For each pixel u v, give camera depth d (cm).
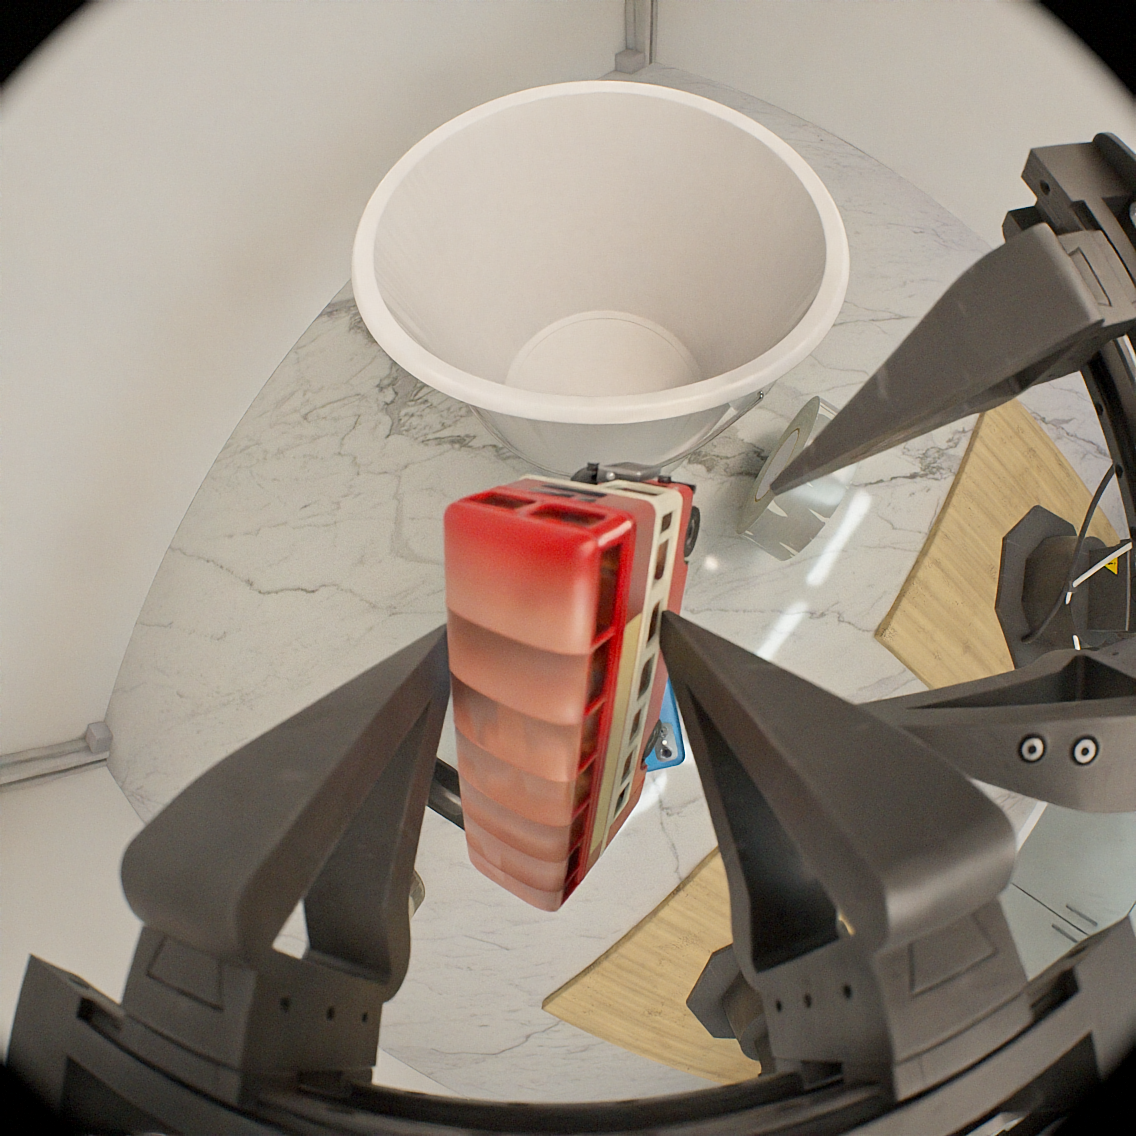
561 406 18.3
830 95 38.3
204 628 48.5
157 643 49.3
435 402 47.1
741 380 17.6
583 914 41.7
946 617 38.5
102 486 35.5
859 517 41.9
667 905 39.5
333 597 46.7
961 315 5.2
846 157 44.6
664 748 41.4
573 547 6.6
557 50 39.9
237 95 20.0
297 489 48.1
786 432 39.1
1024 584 36.4
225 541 48.9
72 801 39.1
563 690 7.5
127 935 30.8
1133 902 42.5
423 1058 41.5
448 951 42.7
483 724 8.7
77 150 12.0
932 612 38.8
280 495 48.3
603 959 39.9
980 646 37.8
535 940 41.9
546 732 7.9
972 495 38.9
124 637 48.9
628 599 8.1
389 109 33.5
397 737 7.1
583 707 7.8
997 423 38.9
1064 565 30.5
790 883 5.9
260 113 23.4
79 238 17.9
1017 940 77.0
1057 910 70.1
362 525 46.9
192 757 47.6
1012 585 36.9
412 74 31.1
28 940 17.5
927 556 39.2
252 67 18.5
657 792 42.0
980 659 37.7
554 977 41.3
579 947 41.4
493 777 9.1
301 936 44.5
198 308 34.5
